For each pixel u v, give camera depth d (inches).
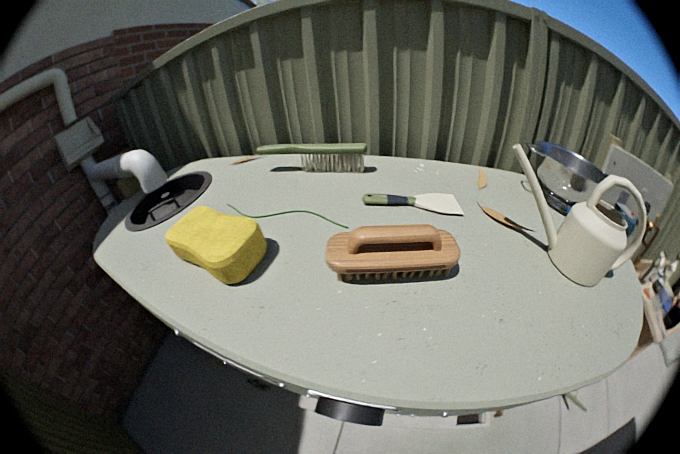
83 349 22.92
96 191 29.18
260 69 23.08
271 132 29.24
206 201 19.55
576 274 7.90
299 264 12.45
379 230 9.93
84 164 24.64
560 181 11.85
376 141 26.45
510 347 6.89
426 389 6.54
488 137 21.40
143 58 32.74
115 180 36.35
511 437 22.45
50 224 19.16
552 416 21.01
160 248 14.43
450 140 24.19
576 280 7.96
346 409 9.04
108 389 25.73
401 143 26.62
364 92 23.46
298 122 28.22
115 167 20.07
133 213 20.14
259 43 20.59
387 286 10.75
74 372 17.39
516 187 17.21
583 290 7.51
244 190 20.34
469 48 16.09
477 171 20.03
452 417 30.70
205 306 10.30
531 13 9.08
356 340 8.65
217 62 22.96
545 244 11.14
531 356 6.15
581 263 7.48
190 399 37.78
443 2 13.02
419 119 23.83
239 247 10.77
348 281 11.25
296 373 7.67
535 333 6.93
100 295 32.07
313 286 11.17
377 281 11.07
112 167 20.24
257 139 31.61
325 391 7.19
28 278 11.90
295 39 20.42
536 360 5.89
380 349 8.19
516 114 18.80
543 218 9.66
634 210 12.91
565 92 13.64
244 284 11.49
